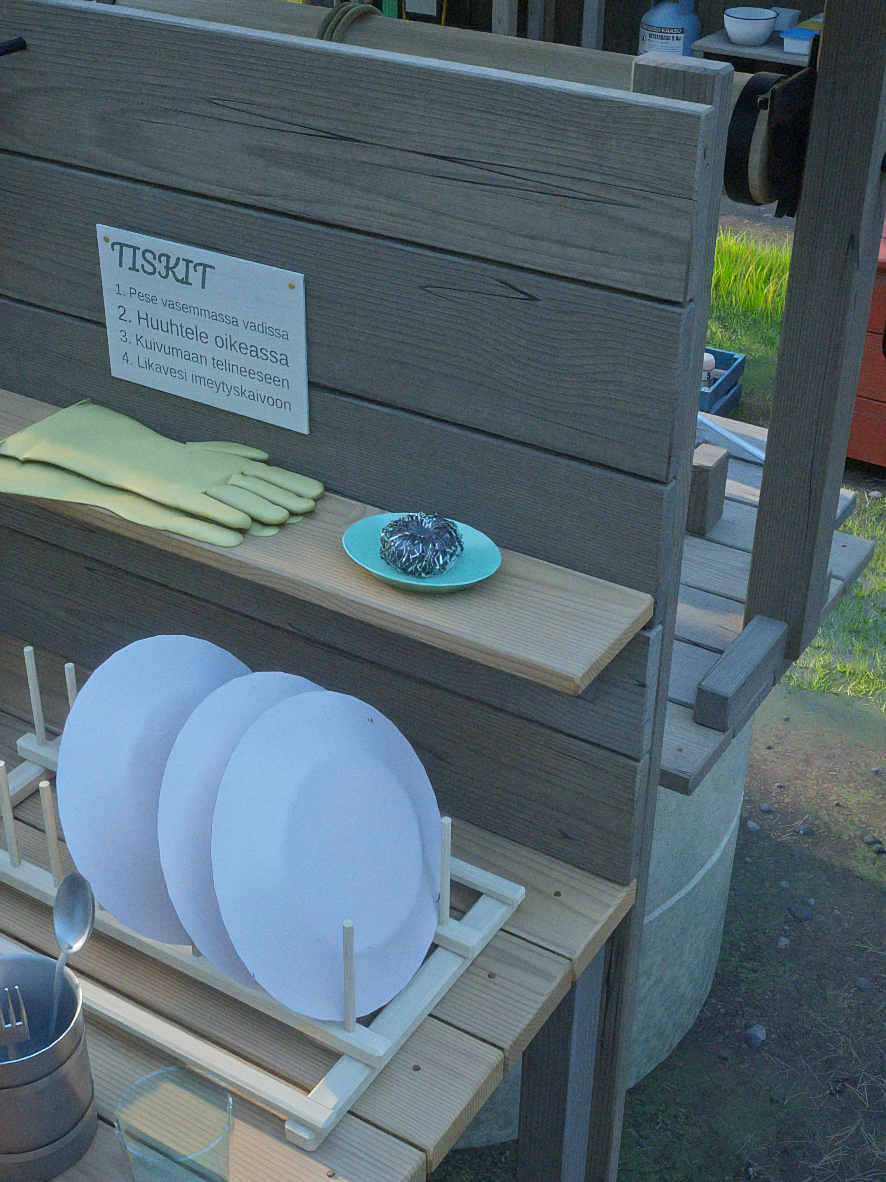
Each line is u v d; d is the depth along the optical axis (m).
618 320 1.062
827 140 1.539
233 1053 1.147
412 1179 1.063
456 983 1.203
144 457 1.278
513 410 1.140
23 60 1.238
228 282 1.224
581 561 1.168
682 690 1.782
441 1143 1.090
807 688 2.913
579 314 1.075
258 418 1.271
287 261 1.188
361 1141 1.080
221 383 1.275
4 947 1.187
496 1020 1.173
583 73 1.639
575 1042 1.360
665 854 1.934
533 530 1.179
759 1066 2.170
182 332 1.273
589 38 5.982
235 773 1.079
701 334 1.071
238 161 1.171
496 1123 2.034
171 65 1.164
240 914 1.058
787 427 1.699
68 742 1.125
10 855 1.247
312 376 1.226
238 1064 1.096
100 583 1.476
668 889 1.976
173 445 1.295
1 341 1.398
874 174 1.537
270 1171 1.059
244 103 1.144
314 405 1.238
